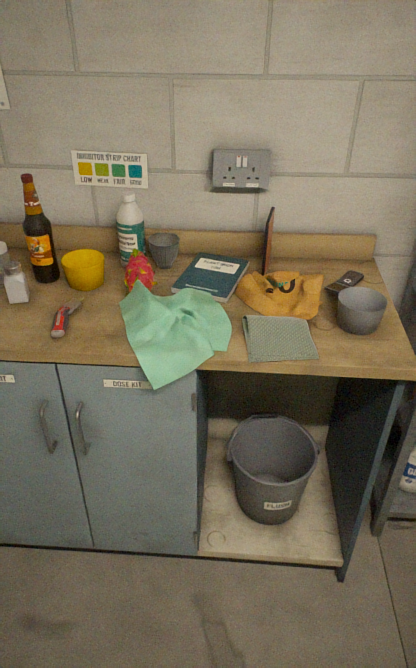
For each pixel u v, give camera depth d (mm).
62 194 1423
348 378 1579
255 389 1772
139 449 1291
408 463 1656
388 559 1686
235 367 1097
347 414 1574
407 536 1752
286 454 1727
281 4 1128
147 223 1454
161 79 1233
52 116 1303
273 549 1582
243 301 1273
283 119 1265
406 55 1167
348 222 1408
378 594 1594
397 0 1110
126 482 1373
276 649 1468
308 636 1496
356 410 1467
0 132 1339
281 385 1752
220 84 1230
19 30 1196
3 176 1406
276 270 1400
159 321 1156
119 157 1347
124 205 1320
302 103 1241
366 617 1539
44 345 1127
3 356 1127
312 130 1275
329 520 1663
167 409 1199
